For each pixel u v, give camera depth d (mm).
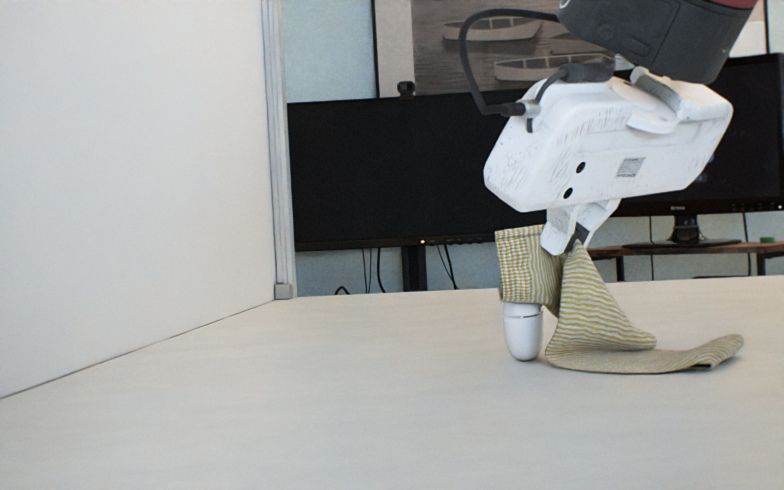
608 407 798
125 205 1256
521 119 908
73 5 1154
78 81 1156
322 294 4115
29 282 1037
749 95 3509
